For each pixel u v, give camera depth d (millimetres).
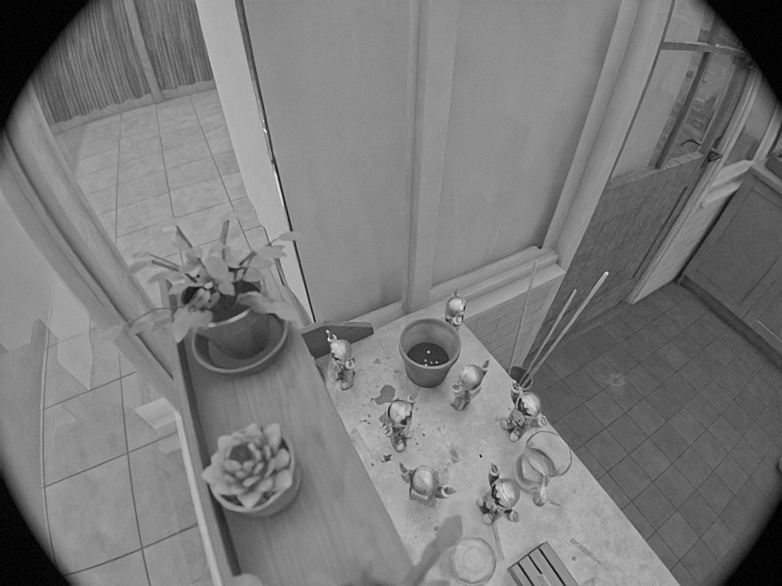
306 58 643
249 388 468
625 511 1440
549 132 1061
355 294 1135
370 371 864
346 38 644
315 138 758
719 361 1927
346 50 659
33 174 381
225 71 967
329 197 870
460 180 1039
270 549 348
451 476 710
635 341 2024
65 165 473
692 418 1707
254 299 401
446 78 633
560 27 836
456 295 865
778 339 1804
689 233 1892
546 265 1314
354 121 764
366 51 680
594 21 862
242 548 347
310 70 660
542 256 1302
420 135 702
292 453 350
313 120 730
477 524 652
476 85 849
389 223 1014
